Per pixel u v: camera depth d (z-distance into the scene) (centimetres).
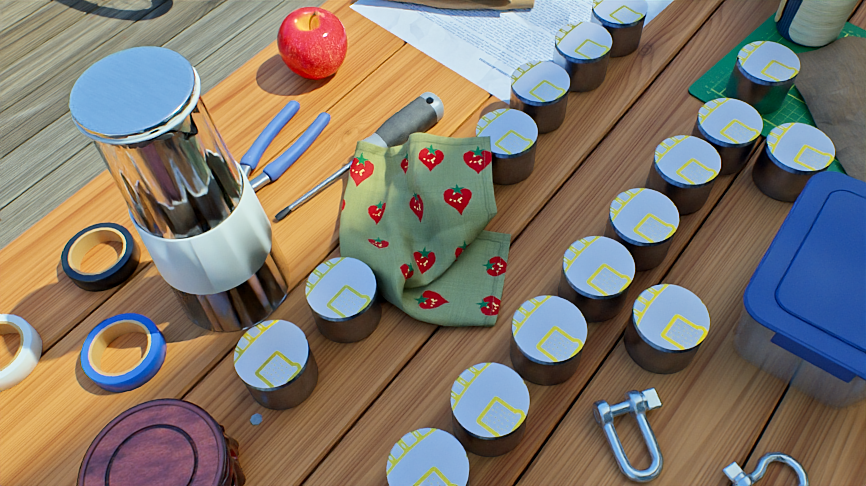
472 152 69.4
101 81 48.0
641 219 64.3
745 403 59.5
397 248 66.5
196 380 63.0
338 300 61.0
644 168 73.8
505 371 56.7
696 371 61.2
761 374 60.8
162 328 65.8
